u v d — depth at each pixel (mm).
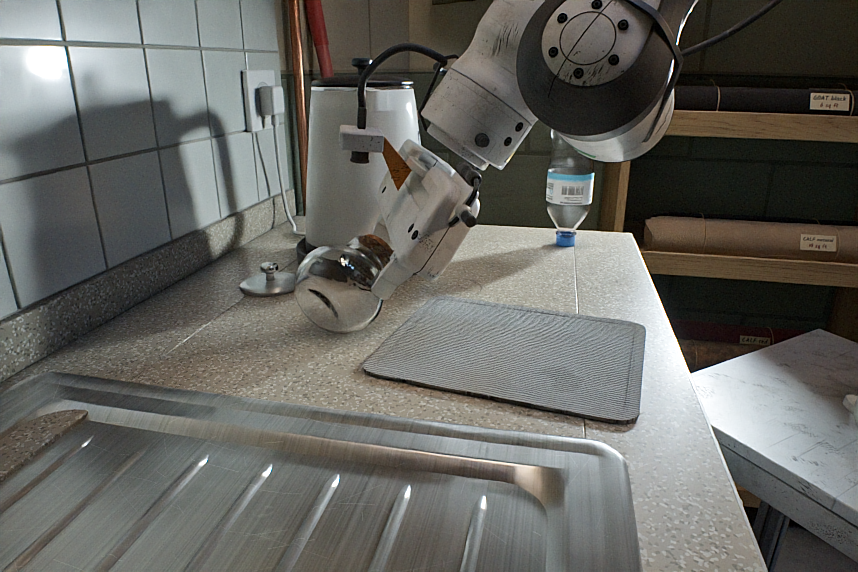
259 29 814
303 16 976
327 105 631
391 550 298
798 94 1171
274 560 291
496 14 460
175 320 565
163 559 291
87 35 514
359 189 642
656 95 353
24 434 385
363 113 491
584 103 356
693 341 1439
